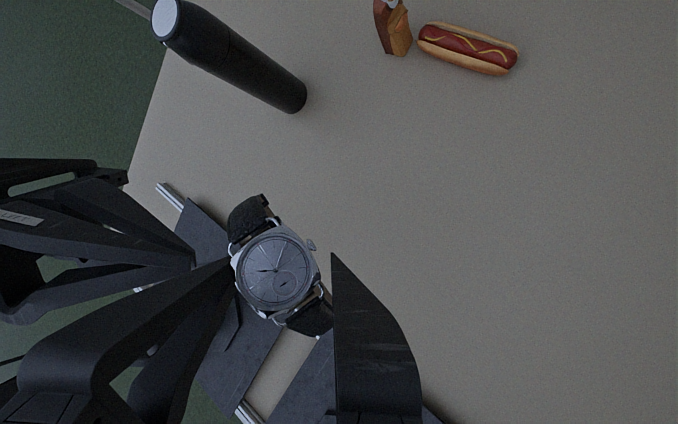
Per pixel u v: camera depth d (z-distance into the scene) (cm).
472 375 41.6
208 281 10.5
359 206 48.2
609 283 34.5
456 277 42.0
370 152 47.0
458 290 41.9
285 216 55.0
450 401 43.1
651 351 33.1
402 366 6.1
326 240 51.3
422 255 44.0
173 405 9.1
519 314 38.7
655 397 33.1
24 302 11.4
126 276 12.3
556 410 37.3
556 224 36.5
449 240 42.2
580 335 35.9
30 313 11.5
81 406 6.1
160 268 12.7
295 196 53.8
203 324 10.7
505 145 38.6
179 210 65.6
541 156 36.9
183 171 67.4
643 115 32.5
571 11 35.0
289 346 55.9
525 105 37.4
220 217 62.7
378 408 5.9
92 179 14.6
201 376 63.7
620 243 33.9
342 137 49.1
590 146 34.7
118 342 6.8
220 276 11.3
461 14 40.3
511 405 39.5
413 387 5.9
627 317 33.9
